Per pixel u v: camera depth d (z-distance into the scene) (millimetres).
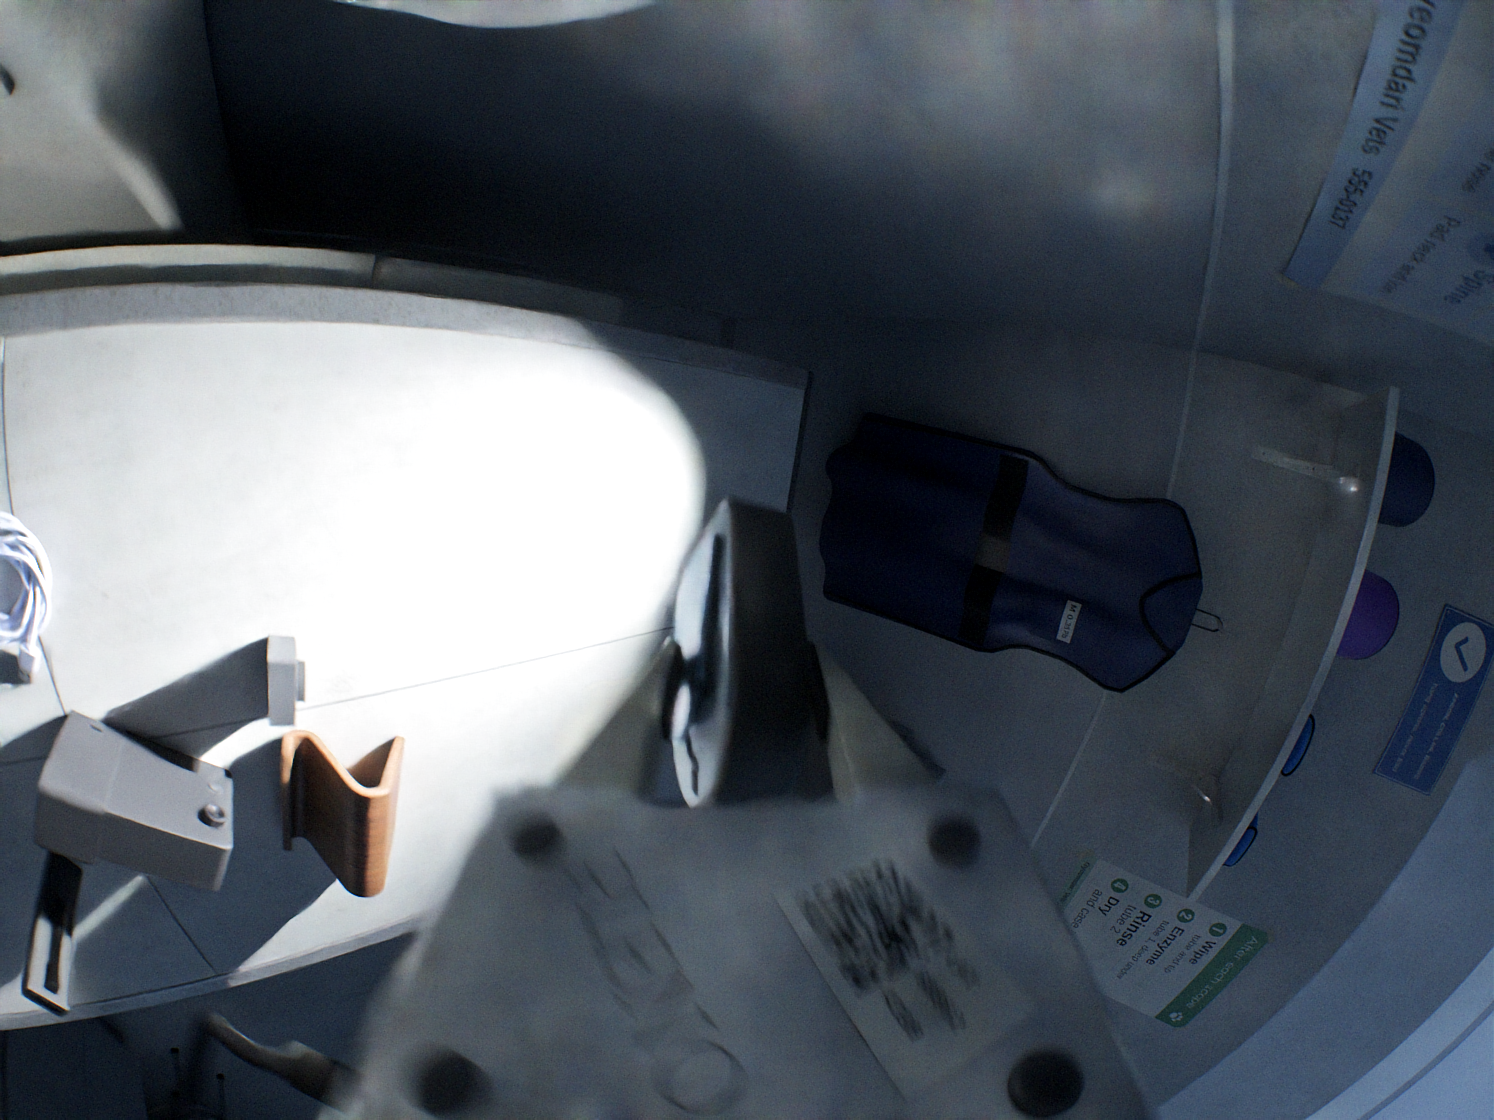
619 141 435
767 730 118
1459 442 342
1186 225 340
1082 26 168
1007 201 437
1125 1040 786
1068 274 581
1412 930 339
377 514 322
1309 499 580
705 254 844
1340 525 480
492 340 346
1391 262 194
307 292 236
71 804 120
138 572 196
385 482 320
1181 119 208
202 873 188
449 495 360
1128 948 817
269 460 253
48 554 141
